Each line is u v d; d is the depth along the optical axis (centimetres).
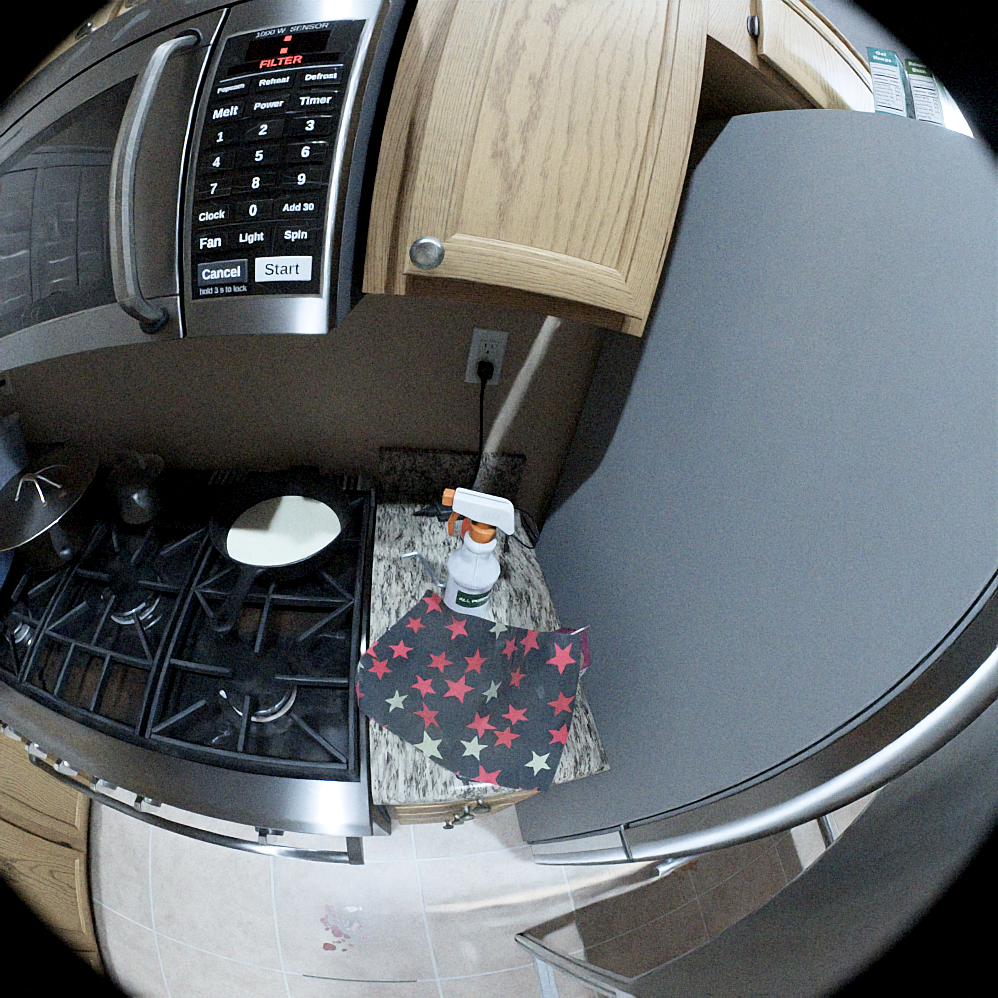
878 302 17.3
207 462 71.7
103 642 38.1
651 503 53.6
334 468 79.3
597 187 28.3
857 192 14.7
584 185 28.1
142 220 16.2
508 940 57.5
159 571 52.8
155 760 27.9
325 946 45.6
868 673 18.0
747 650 33.1
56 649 32.0
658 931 55.2
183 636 45.4
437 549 70.6
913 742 10.7
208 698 39.4
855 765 15.6
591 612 68.8
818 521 26.4
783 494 30.8
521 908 68.1
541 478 90.6
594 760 41.8
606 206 29.6
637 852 40.6
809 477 27.6
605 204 29.5
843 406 23.3
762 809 23.7
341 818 31.3
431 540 72.3
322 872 68.5
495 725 42.9
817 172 18.2
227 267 21.1
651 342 52.9
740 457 36.9
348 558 67.2
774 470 32.1
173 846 54.6
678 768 38.9
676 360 47.5
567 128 24.1
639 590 54.9
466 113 21.9
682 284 44.4
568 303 37.1
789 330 28.5
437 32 16.4
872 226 14.9
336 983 33.6
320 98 14.7
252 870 60.7
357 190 26.1
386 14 11.6
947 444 12.7
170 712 35.2
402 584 62.4
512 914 66.1
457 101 21.0
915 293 13.0
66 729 23.0
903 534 17.1
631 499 58.7
